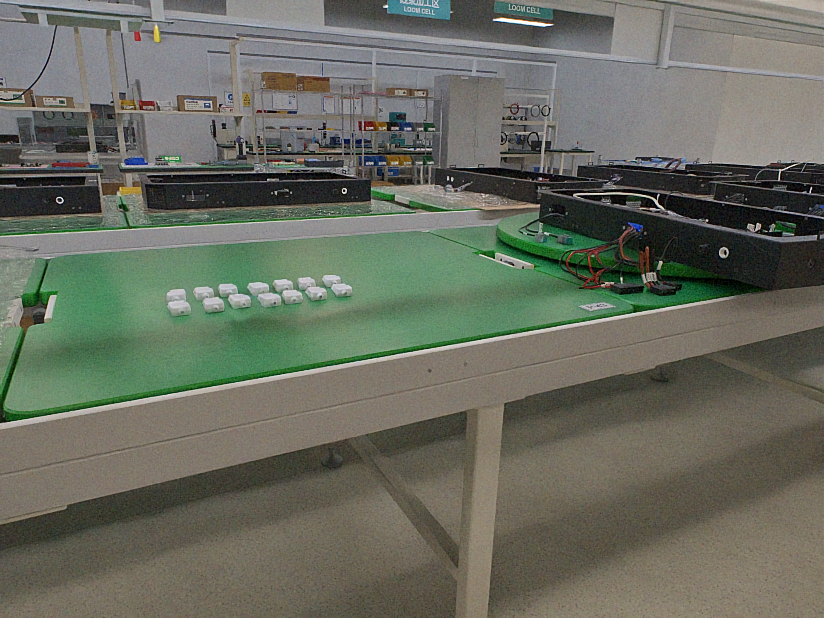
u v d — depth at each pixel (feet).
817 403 8.455
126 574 4.994
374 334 3.278
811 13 5.818
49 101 13.352
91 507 5.839
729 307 4.236
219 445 2.688
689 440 7.365
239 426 2.711
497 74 37.670
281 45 32.157
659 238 4.736
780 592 4.965
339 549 5.344
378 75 35.168
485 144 27.404
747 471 6.722
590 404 8.262
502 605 4.763
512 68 39.306
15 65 27.061
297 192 8.192
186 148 31.415
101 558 5.168
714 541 5.563
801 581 5.092
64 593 4.780
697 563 5.275
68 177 8.124
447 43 8.260
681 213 6.364
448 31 36.441
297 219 7.164
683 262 4.523
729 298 4.218
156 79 29.849
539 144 31.427
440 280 4.446
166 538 5.433
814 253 3.875
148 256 4.997
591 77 35.089
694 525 5.782
